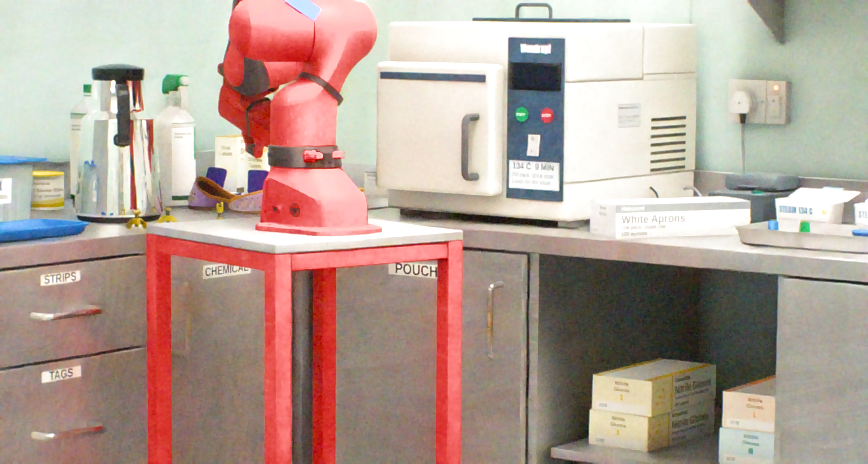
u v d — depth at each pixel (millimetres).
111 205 4071
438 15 4792
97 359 3858
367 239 3620
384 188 4235
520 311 3991
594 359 4153
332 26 3706
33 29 4486
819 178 4258
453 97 4110
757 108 4314
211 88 4922
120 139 4033
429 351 4121
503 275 4007
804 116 4285
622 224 3875
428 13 4807
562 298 4051
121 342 3902
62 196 4354
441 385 3763
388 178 4216
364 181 4673
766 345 4375
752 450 3864
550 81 4024
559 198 4036
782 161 4321
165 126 4424
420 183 4171
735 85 4340
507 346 4014
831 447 3638
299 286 4287
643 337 4289
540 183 4057
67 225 3840
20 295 3703
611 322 4192
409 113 4174
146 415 3966
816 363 3643
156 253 3796
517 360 4003
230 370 4137
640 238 3893
